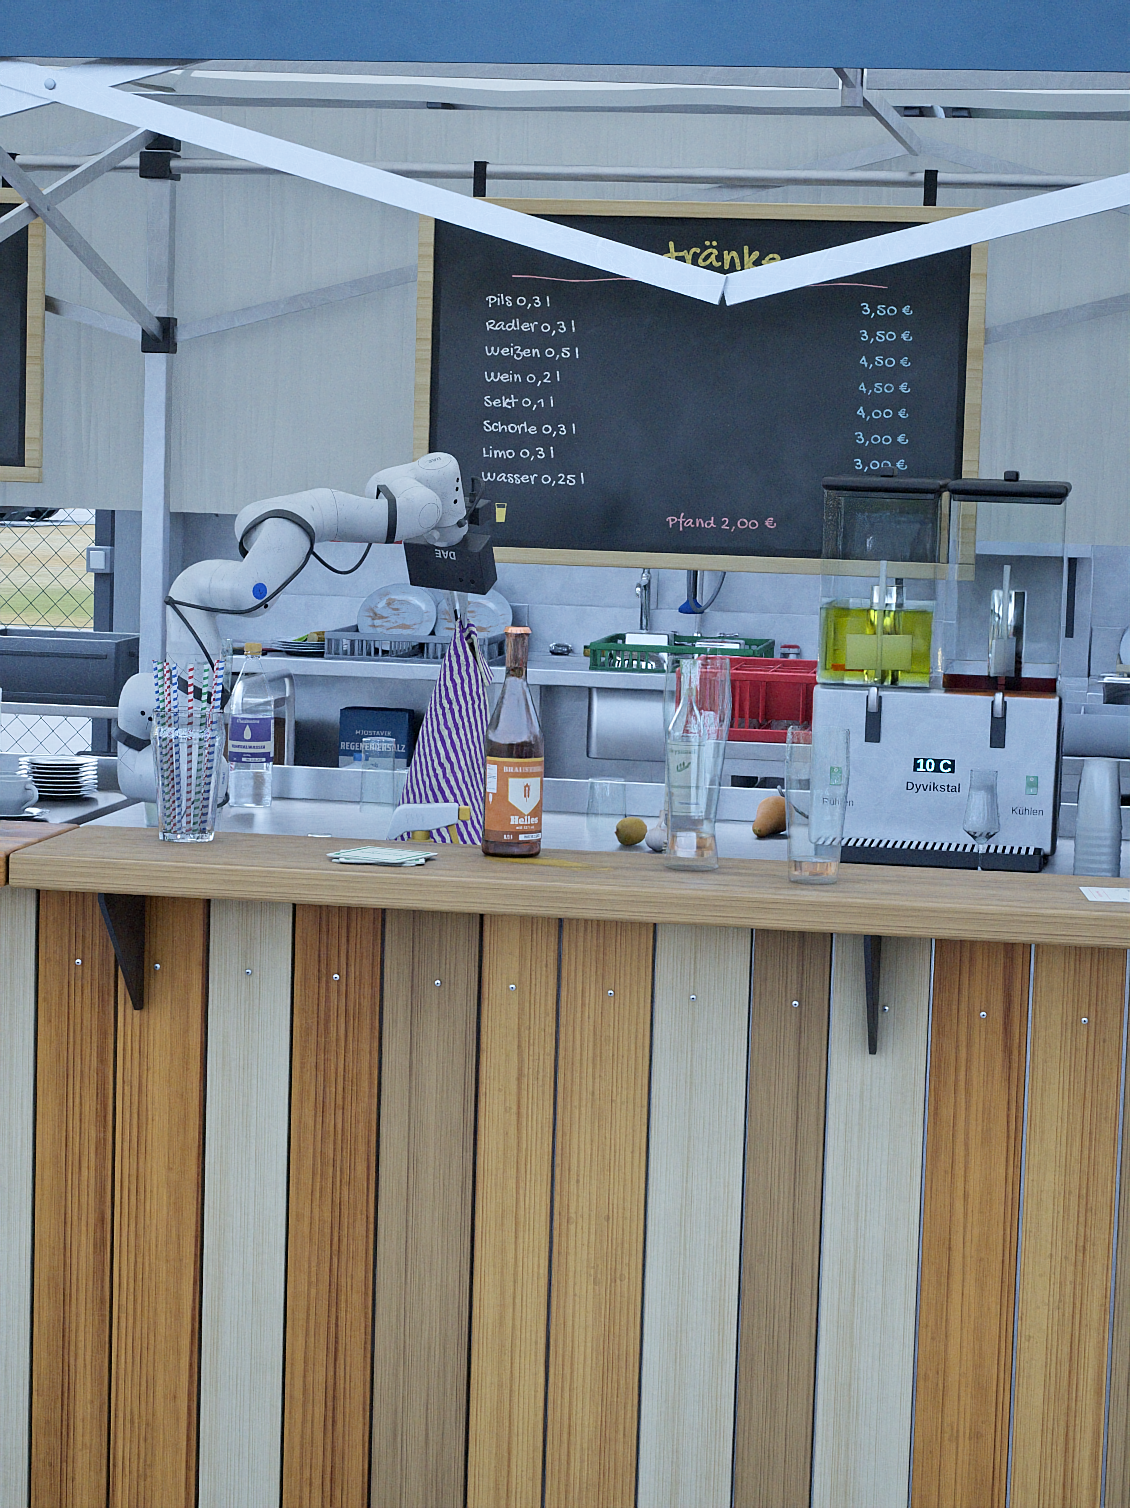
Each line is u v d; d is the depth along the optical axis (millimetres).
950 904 3568
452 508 5465
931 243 3386
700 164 6339
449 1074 3867
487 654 10053
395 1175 3889
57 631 8699
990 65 3320
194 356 6540
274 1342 3933
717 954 3803
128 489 6583
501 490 6344
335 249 6468
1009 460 6309
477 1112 3888
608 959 3825
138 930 3883
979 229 3377
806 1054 3797
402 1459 3919
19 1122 3956
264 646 10681
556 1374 3880
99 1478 3983
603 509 6315
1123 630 10357
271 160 3472
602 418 6300
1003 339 6237
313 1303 3919
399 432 6484
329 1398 3927
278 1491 3949
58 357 6573
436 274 6326
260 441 6529
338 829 5886
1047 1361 3784
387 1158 3888
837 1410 3830
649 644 10289
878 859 5629
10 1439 3995
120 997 3923
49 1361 3979
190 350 6541
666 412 6279
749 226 6223
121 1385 3967
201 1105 3920
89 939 3923
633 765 10741
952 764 5706
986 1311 3792
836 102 6282
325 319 6485
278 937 3886
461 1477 3910
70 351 6570
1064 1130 3757
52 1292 3971
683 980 3812
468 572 5525
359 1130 3890
